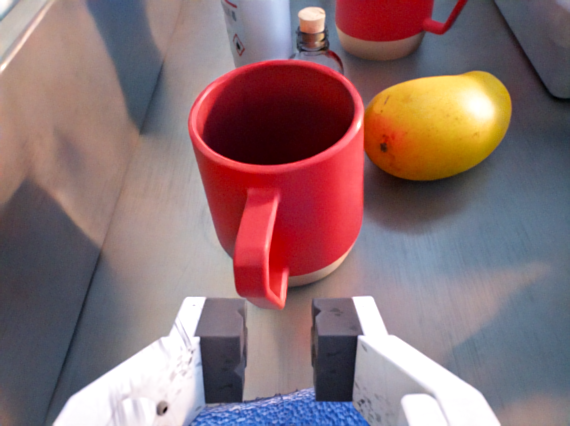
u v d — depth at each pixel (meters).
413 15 0.337
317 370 0.087
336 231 0.200
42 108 0.209
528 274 0.231
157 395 0.072
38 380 0.196
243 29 0.318
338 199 0.184
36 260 0.199
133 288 0.243
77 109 0.241
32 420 0.191
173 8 0.433
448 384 0.067
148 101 0.351
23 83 0.196
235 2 0.303
